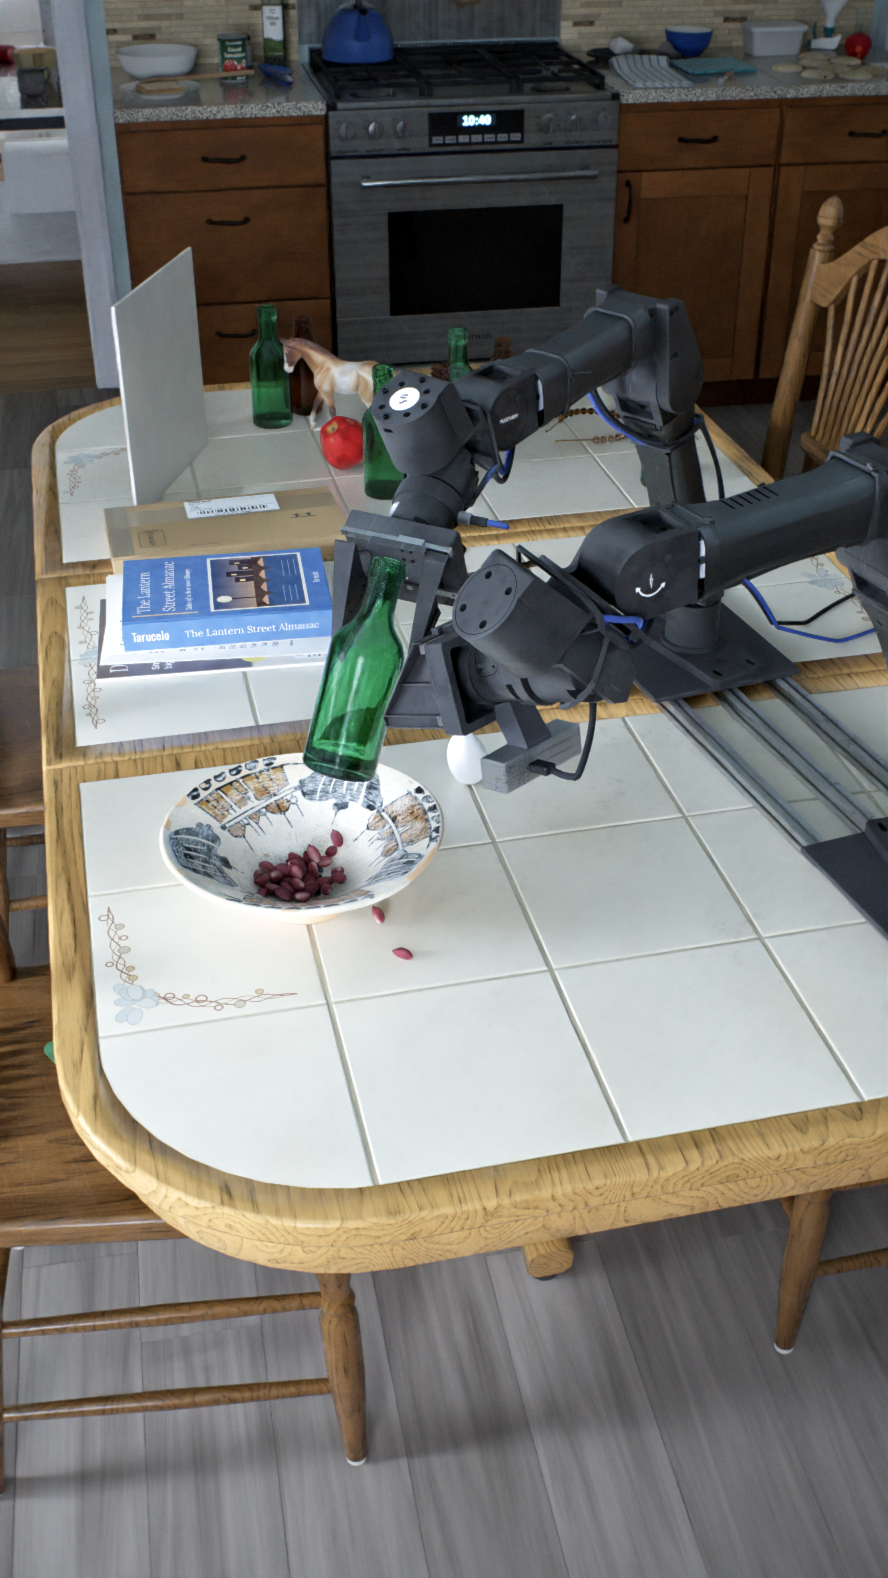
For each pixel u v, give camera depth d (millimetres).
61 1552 1785
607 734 1779
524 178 4159
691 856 1586
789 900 1527
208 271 4241
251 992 1416
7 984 1897
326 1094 1310
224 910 1514
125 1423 1924
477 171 4189
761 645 1896
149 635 1915
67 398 4893
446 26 4599
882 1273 2111
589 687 1134
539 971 1443
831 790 1648
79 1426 1920
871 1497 1841
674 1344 2019
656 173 4322
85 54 4446
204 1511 1828
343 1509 1830
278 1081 1323
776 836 1615
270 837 1552
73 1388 1964
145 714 1817
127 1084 1319
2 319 5560
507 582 1093
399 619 2010
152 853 1591
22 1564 1773
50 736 1777
